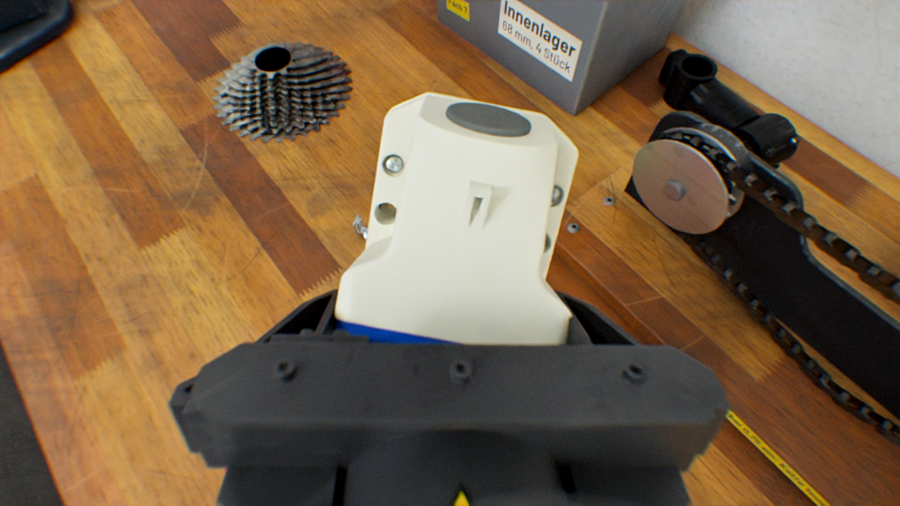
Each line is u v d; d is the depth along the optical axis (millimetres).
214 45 585
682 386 114
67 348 412
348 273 167
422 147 171
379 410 108
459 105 188
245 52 579
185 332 417
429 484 113
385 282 167
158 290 436
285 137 517
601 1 418
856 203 470
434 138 170
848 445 352
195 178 493
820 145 503
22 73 567
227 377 113
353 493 123
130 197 483
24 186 491
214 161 503
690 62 514
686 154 329
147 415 386
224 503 124
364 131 520
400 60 569
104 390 395
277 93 513
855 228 457
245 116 524
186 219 471
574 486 130
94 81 559
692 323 397
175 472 366
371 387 112
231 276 442
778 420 361
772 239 360
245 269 445
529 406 109
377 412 107
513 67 547
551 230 214
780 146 454
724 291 409
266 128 516
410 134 205
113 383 398
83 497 359
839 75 499
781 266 367
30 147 515
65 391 395
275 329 167
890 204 469
